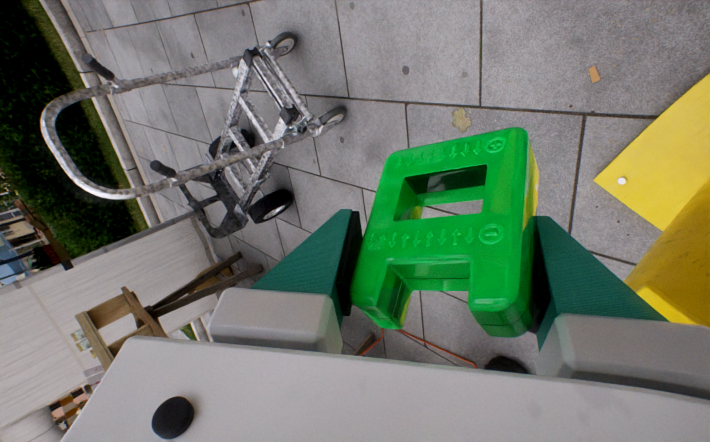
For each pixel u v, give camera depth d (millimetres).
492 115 1254
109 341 3564
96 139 5007
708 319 480
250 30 1986
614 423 60
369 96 1594
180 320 3954
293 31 1760
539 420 61
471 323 1720
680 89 920
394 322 101
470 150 107
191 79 2701
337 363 70
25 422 3320
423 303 1901
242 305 89
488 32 1158
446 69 1302
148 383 71
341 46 1594
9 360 3147
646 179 1019
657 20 903
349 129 1762
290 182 2331
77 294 3296
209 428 65
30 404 3316
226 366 72
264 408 66
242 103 1785
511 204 91
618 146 1043
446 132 1402
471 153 106
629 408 61
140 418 67
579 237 1218
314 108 1879
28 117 4630
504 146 101
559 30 1030
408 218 113
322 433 63
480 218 93
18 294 3056
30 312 3130
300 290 93
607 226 1146
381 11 1389
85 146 4948
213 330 86
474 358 1802
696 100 901
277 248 2857
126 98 3918
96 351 2538
